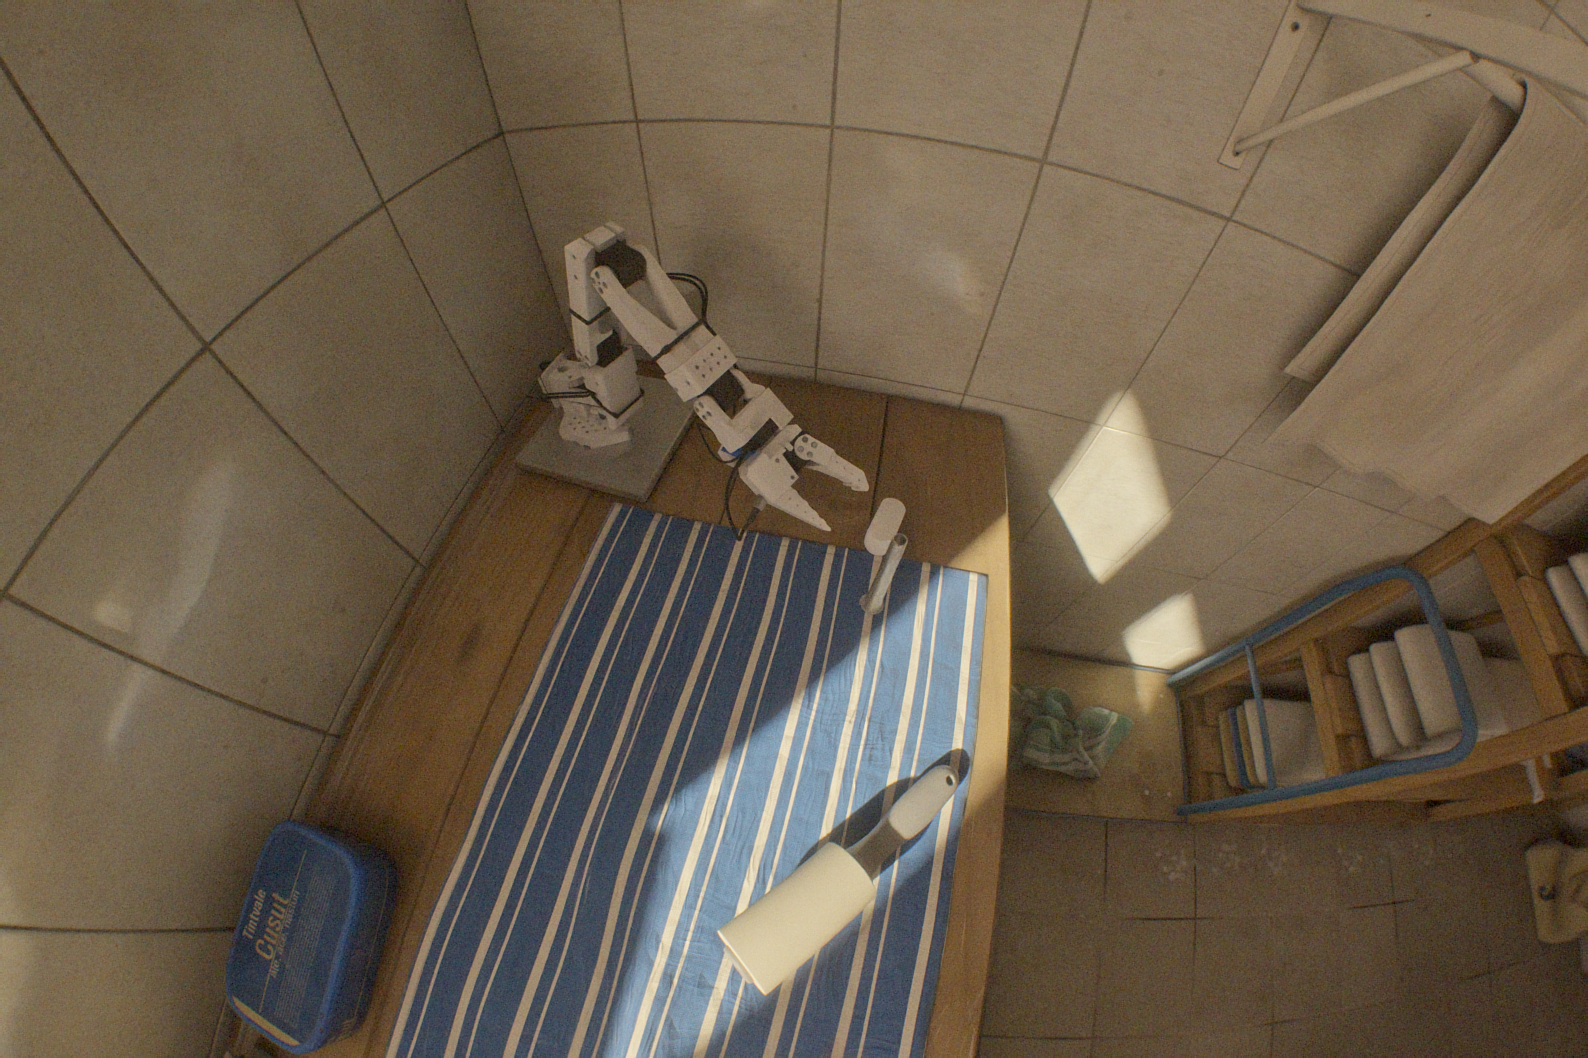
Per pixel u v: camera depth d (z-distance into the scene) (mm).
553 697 418
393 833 341
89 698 168
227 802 265
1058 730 1023
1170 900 971
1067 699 1079
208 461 245
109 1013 131
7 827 105
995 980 909
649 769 382
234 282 233
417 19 283
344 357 344
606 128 427
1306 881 938
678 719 411
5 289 98
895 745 403
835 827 366
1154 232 393
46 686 142
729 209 488
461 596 471
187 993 194
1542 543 412
